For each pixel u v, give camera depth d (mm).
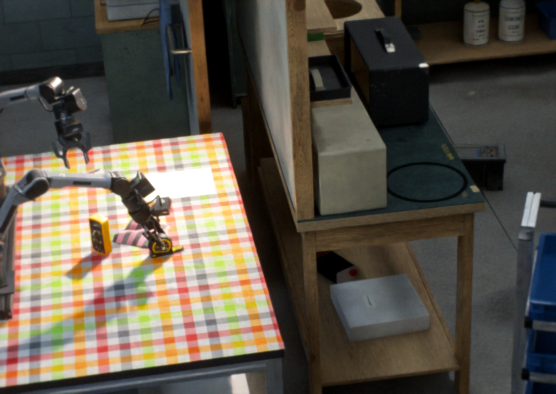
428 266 5842
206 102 5271
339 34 5586
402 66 4960
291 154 4439
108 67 6282
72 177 4120
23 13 7751
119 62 6278
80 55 7928
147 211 4269
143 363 3837
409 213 4505
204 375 3880
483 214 6236
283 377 5156
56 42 7867
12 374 3821
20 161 5082
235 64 7340
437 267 5830
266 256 5991
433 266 5839
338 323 5194
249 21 5495
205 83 5230
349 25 5373
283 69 4399
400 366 4917
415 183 4668
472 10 7588
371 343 5060
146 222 4284
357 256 5646
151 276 4270
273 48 4647
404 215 4506
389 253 5655
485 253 5916
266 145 6574
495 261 5850
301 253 5692
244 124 6542
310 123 4298
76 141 4368
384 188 4470
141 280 4251
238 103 7524
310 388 4901
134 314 4073
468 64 7879
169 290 4188
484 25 7634
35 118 7496
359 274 5514
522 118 7164
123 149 5131
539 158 6727
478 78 7683
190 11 5075
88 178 4144
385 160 4419
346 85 4387
